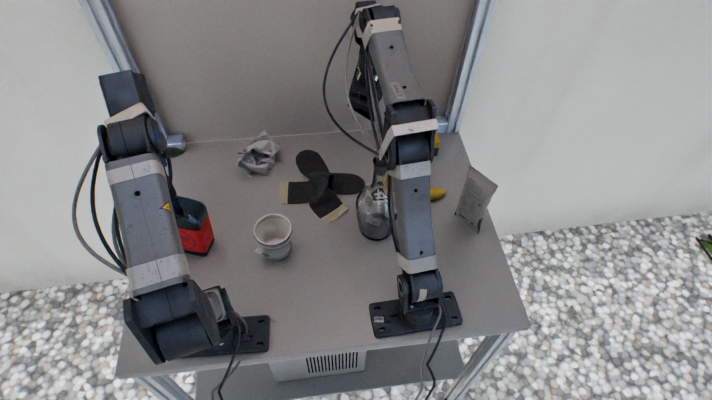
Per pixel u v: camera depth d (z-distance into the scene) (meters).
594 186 1.778
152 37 0.983
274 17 0.982
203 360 0.891
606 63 1.275
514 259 1.916
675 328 1.748
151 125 0.565
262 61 1.067
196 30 0.983
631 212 1.990
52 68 1.042
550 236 1.990
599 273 1.885
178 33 0.983
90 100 1.126
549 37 1.175
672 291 1.843
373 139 1.267
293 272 1.012
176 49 1.013
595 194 1.827
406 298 0.853
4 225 1.456
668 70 1.331
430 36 1.071
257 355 0.900
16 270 1.666
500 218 1.869
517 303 0.980
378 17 0.816
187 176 1.171
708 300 1.823
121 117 0.606
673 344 1.710
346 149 1.242
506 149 1.516
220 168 1.190
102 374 1.597
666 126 1.541
